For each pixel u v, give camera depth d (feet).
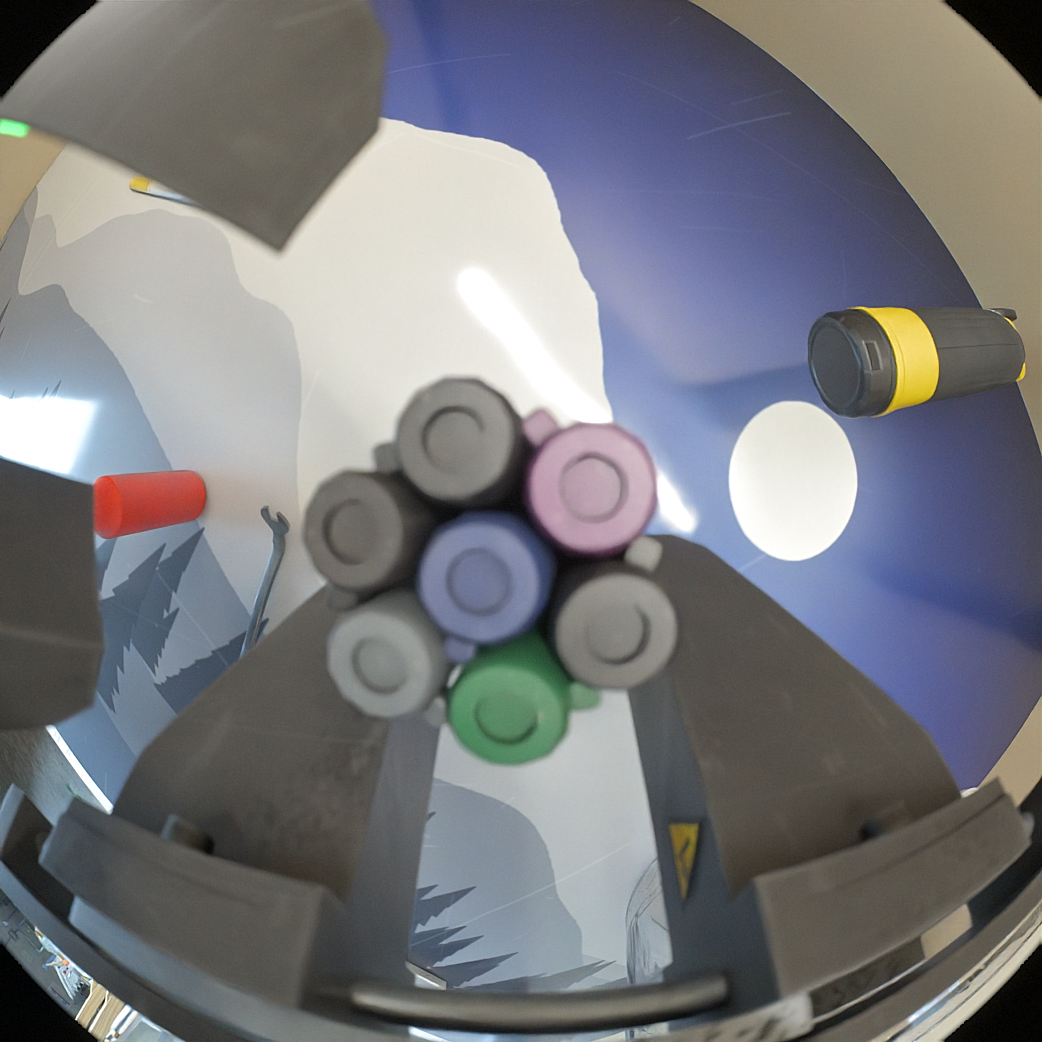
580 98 0.769
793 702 0.177
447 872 0.964
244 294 0.825
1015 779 0.803
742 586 0.257
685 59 0.742
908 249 0.787
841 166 0.767
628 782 0.928
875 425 0.840
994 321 0.408
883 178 0.763
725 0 0.613
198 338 0.835
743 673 0.197
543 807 0.937
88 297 0.817
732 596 0.249
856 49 0.471
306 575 0.886
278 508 0.872
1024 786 0.736
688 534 0.870
